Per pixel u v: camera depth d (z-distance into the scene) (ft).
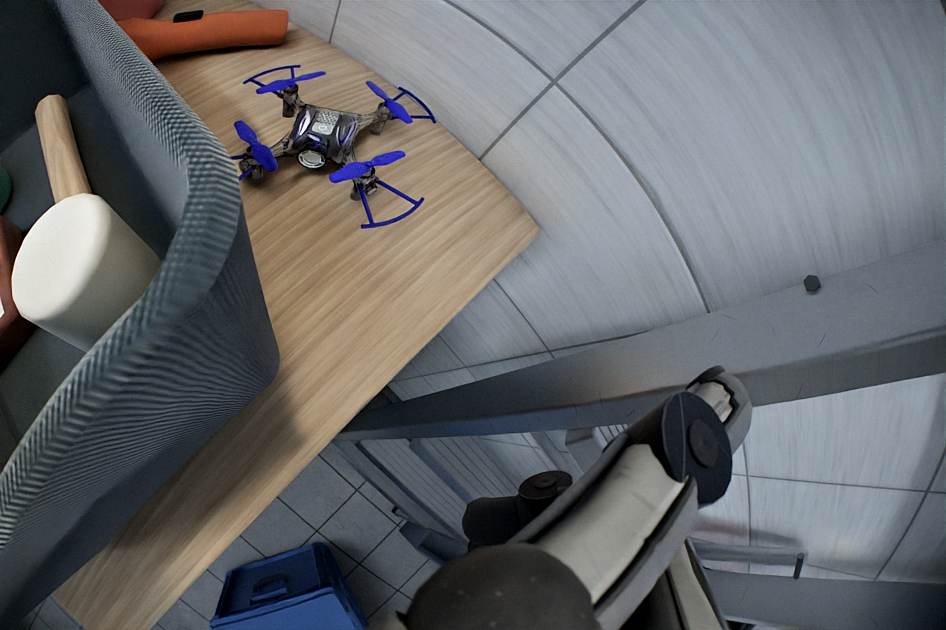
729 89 0.191
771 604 0.479
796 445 0.452
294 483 3.329
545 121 0.527
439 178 0.694
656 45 0.225
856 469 0.267
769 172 0.233
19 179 0.315
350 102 0.632
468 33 0.428
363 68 0.647
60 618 2.006
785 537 0.579
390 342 0.638
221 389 0.256
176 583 0.474
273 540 3.209
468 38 0.440
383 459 1.987
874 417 0.201
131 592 0.434
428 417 1.167
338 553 3.425
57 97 0.276
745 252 0.377
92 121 0.384
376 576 3.544
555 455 1.187
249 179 0.556
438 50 0.509
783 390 0.238
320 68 0.607
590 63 0.342
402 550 3.661
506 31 0.380
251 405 0.552
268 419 0.561
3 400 0.333
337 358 0.605
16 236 0.312
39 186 0.347
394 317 0.642
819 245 0.217
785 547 0.539
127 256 0.260
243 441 0.544
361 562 3.500
